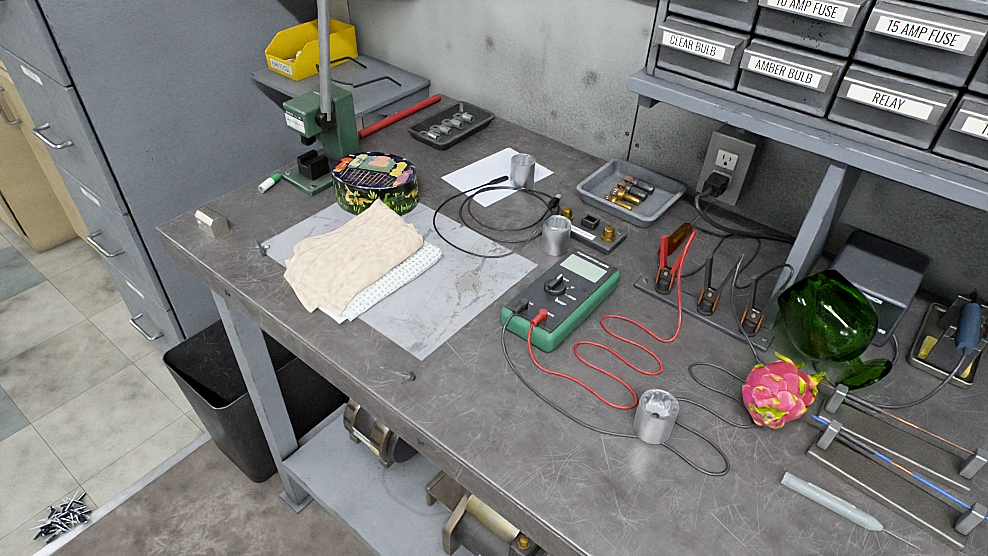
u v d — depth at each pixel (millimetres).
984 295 935
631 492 707
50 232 2374
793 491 713
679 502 700
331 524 1607
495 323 902
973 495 715
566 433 764
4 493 1647
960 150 650
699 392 817
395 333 880
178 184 1502
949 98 627
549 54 1215
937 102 620
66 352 2014
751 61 713
